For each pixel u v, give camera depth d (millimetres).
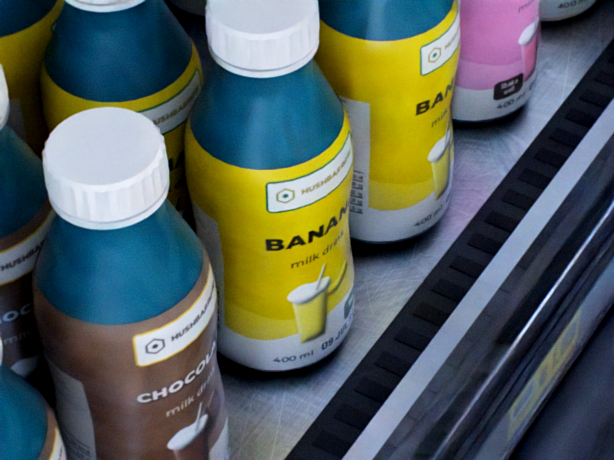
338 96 662
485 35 779
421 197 747
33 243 620
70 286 580
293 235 654
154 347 589
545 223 759
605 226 671
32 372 661
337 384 713
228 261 672
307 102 629
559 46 862
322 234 663
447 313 722
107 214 556
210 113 635
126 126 568
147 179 555
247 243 658
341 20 685
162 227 579
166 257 581
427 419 605
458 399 646
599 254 667
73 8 650
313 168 637
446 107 727
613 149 790
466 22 774
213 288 609
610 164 694
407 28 682
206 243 677
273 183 634
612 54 838
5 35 690
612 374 686
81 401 614
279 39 601
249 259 665
